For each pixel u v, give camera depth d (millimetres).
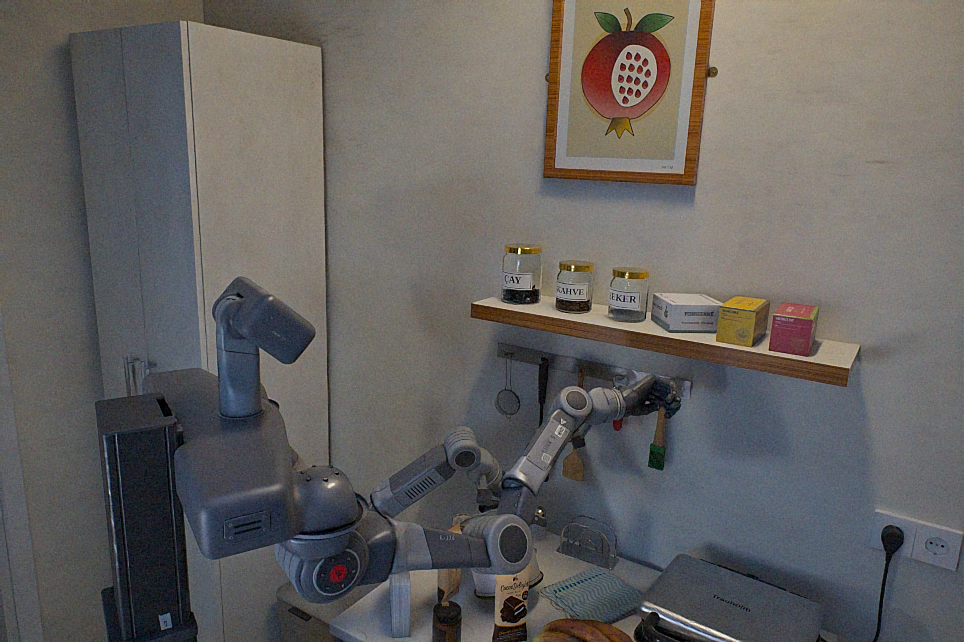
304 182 2004
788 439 1483
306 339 987
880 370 1363
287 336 971
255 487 819
